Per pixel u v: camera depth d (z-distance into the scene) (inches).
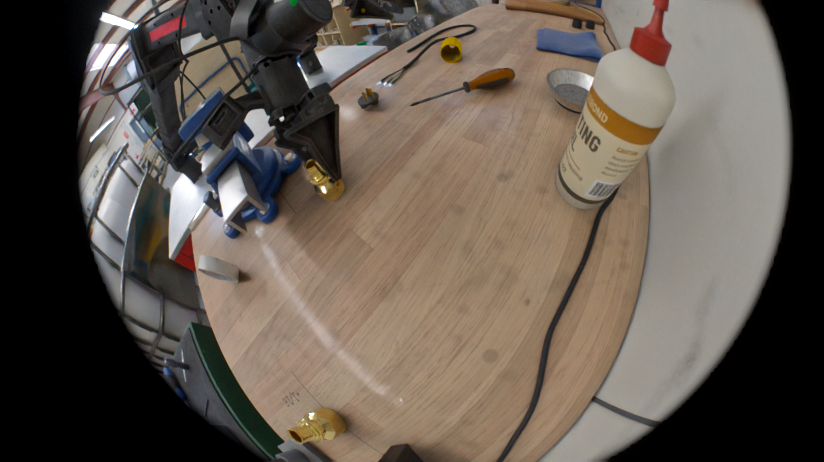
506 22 23.63
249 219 8.54
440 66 16.44
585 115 5.28
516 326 4.71
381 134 11.71
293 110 7.49
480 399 3.11
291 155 10.66
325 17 6.46
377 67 18.46
